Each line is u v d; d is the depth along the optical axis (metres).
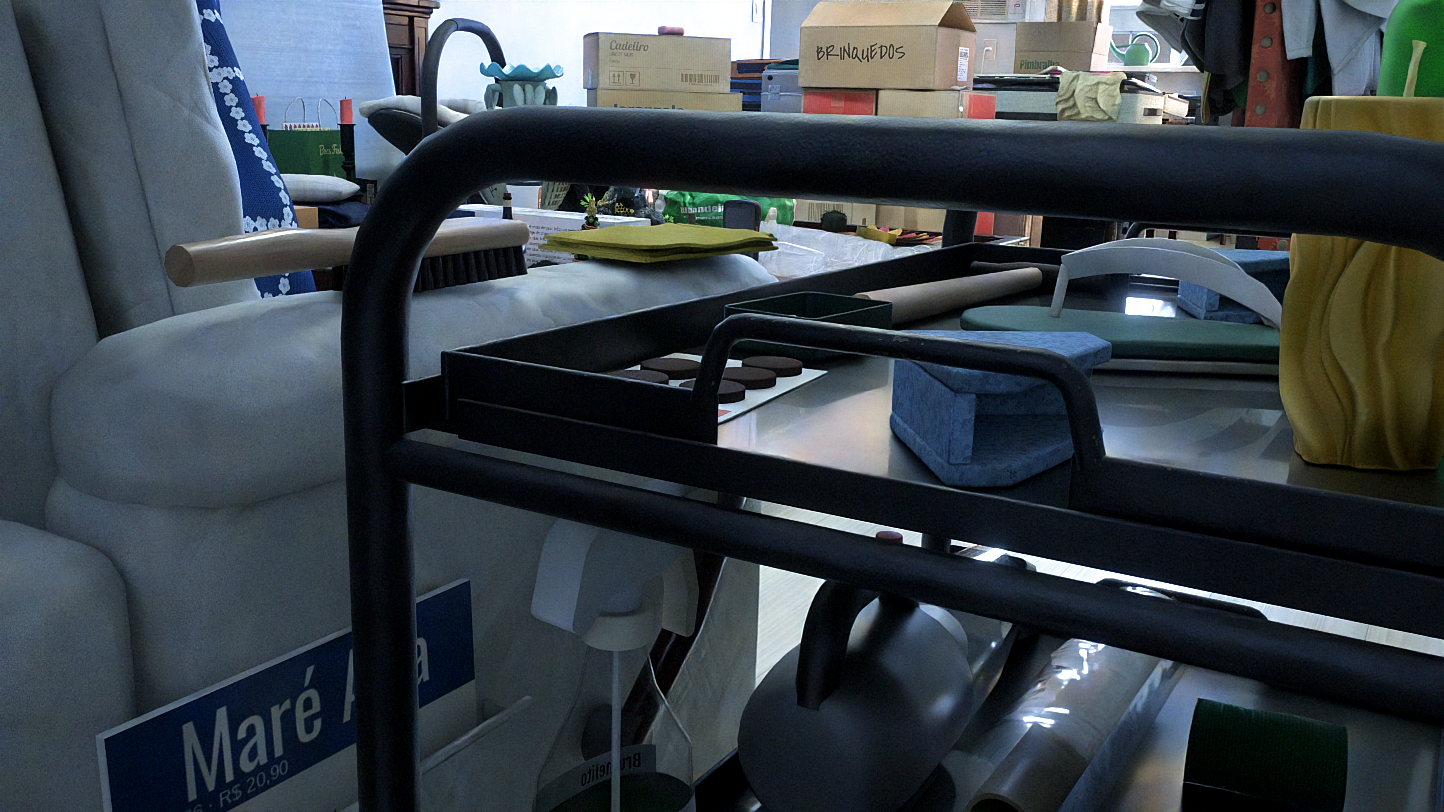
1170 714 0.859
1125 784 0.766
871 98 4.110
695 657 0.876
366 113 3.461
